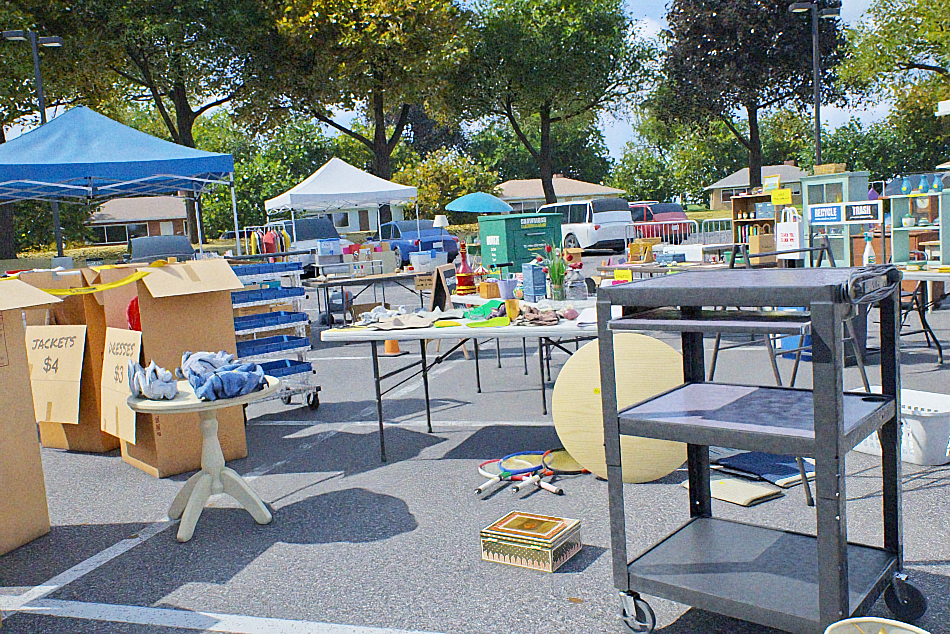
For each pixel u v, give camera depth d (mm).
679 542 2697
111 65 38401
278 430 5558
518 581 2947
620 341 3956
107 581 3217
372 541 3432
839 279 2168
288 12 36365
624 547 2472
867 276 2196
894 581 2476
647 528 3353
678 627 2538
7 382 3644
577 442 4024
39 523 3786
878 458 4030
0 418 3602
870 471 3848
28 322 5497
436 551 3275
